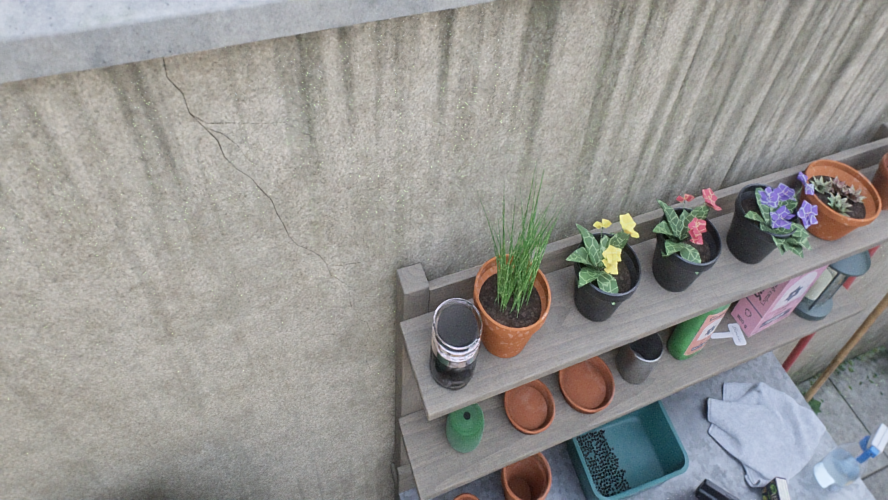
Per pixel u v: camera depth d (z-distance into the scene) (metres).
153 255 0.738
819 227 1.090
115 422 0.928
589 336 0.946
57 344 0.774
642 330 0.960
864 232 1.130
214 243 0.764
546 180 0.950
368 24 0.644
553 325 0.952
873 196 1.086
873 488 2.410
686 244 0.973
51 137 0.589
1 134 0.569
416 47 0.688
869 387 2.683
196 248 0.758
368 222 0.852
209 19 0.541
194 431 1.031
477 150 0.842
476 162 0.858
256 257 0.811
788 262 1.070
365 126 0.735
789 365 1.866
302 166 0.738
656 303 0.994
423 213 0.886
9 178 0.601
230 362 0.941
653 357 1.235
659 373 1.259
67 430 0.896
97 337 0.793
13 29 0.494
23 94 0.553
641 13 0.790
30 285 0.696
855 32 1.015
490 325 0.832
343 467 1.364
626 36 0.808
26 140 0.582
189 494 1.170
